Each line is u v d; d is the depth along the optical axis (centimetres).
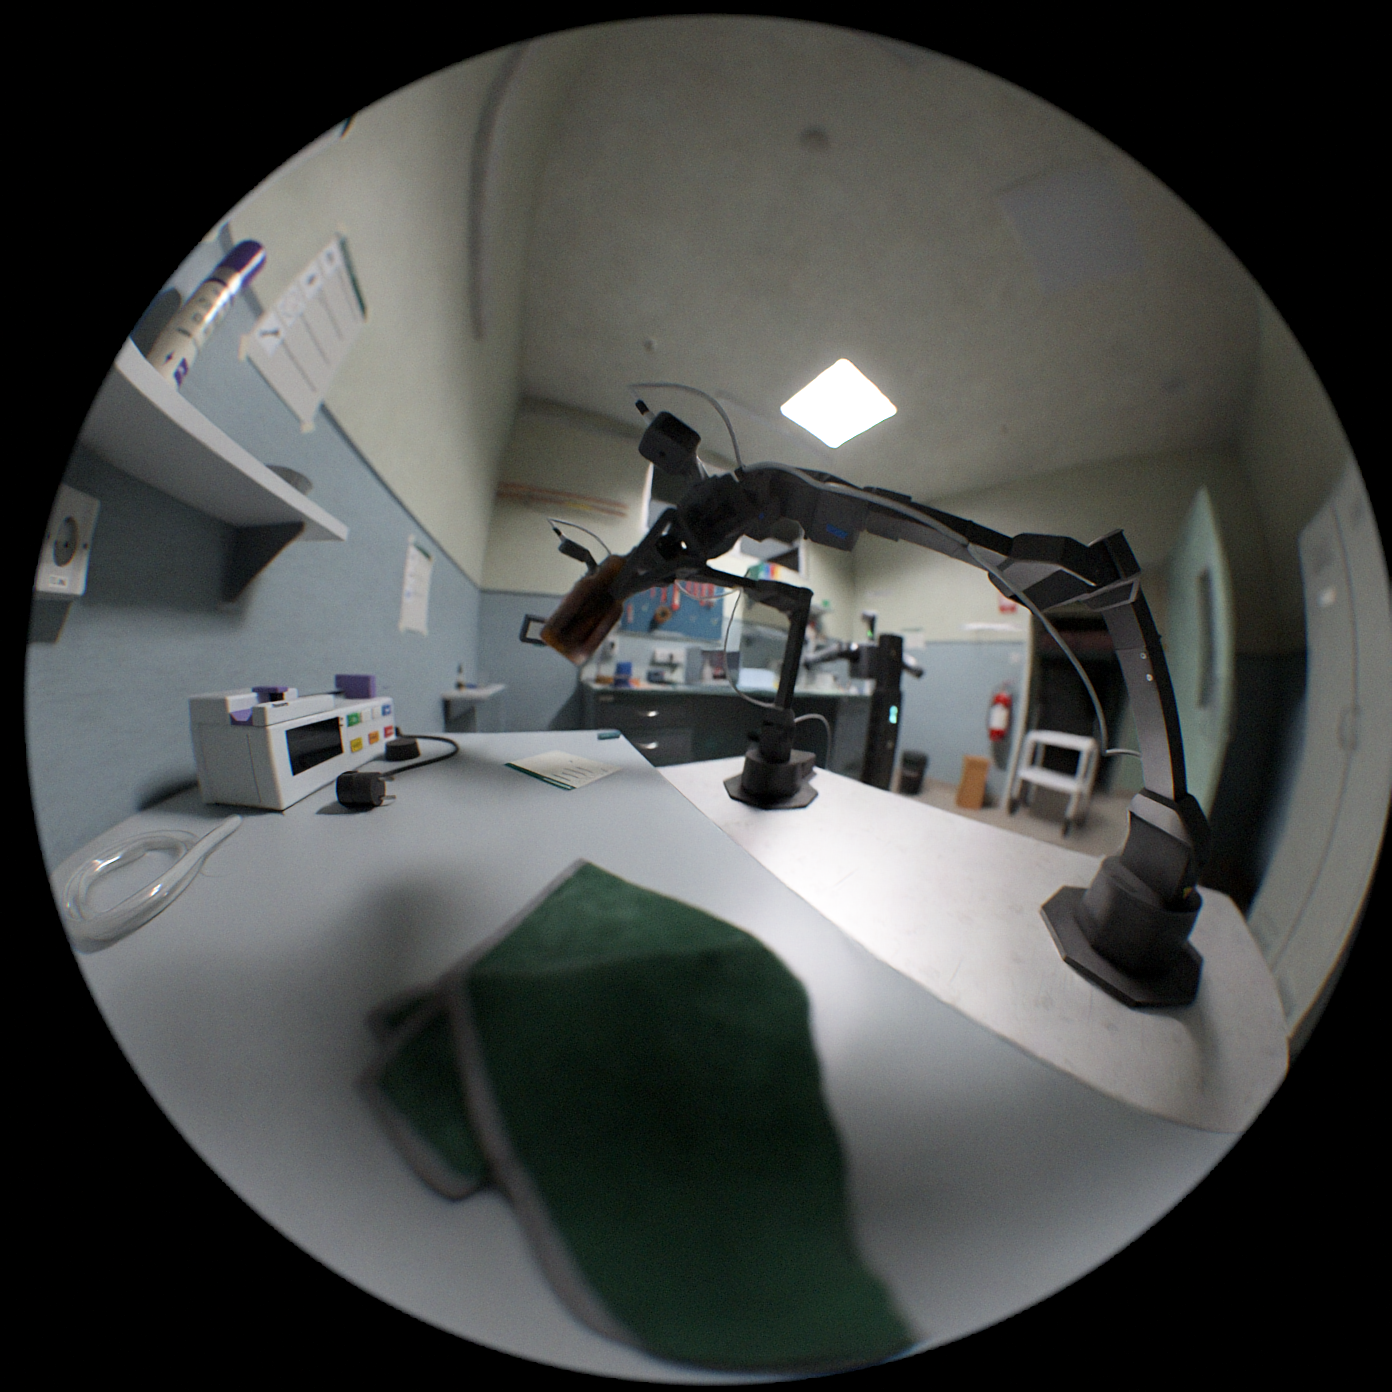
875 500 18.6
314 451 19.7
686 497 23.5
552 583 175.6
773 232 47.0
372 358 21.0
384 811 19.4
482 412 86.9
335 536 23.3
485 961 9.7
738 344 112.0
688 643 231.0
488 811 24.3
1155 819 12.0
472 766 34.7
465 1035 5.1
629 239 50.0
